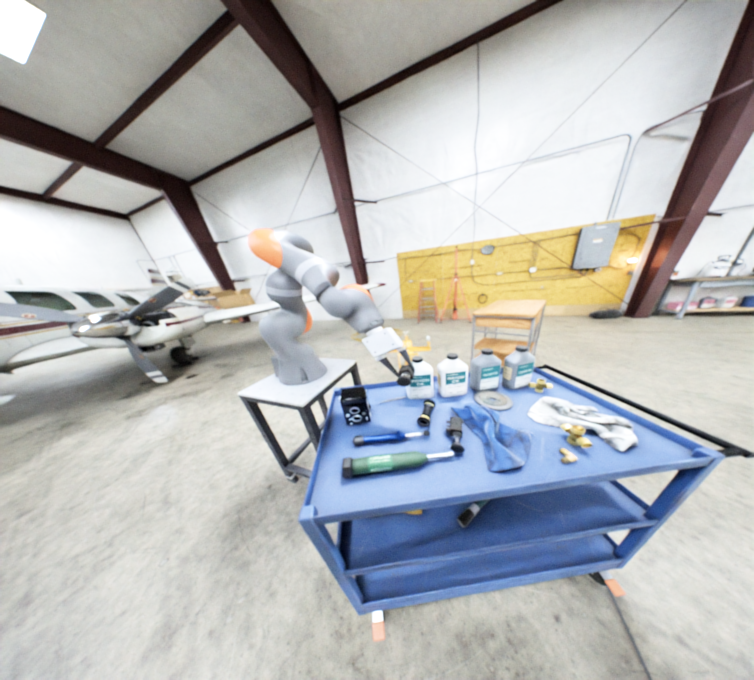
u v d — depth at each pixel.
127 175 5.497
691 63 2.822
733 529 0.819
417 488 0.441
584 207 3.805
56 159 5.416
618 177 3.456
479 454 0.511
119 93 3.893
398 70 3.797
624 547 0.634
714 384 1.734
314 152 5.026
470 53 3.462
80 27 2.958
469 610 0.680
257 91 4.000
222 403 2.165
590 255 3.925
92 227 7.966
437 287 5.372
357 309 0.554
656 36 2.821
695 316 3.697
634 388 1.780
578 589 0.704
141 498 1.182
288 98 4.193
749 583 0.683
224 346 4.705
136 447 1.612
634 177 3.440
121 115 4.325
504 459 0.467
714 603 0.650
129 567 0.874
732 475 1.017
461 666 0.584
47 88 3.716
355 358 3.145
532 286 4.607
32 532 1.051
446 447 0.541
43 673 0.635
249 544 0.916
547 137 3.582
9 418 2.263
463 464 0.488
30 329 2.398
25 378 3.665
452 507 0.632
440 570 0.671
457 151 4.079
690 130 3.055
